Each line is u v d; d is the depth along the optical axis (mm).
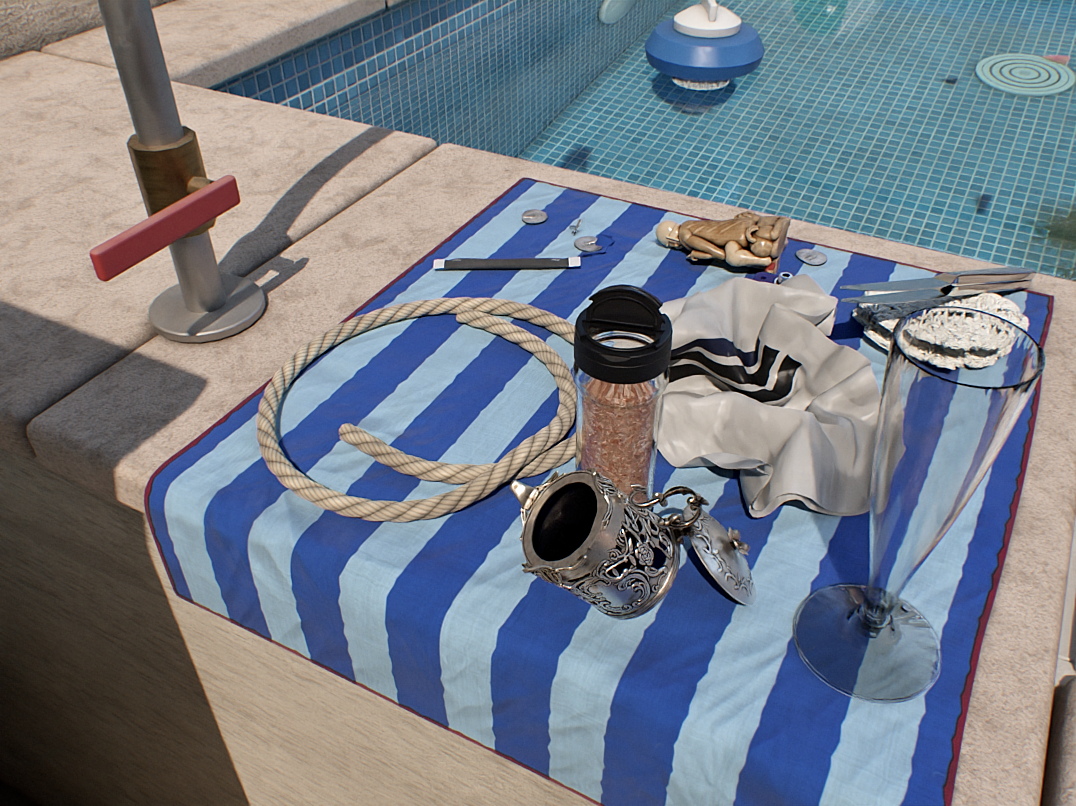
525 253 728
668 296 674
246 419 572
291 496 519
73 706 939
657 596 426
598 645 438
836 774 388
